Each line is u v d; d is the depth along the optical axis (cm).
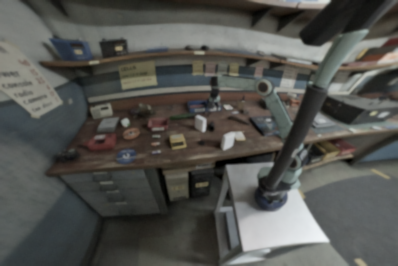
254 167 83.4
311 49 123.1
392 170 174.1
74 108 93.0
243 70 127.1
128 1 78.1
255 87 51.6
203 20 94.5
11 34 63.7
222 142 85.7
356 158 169.5
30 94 63.7
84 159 75.1
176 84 123.7
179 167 112.6
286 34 110.2
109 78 105.7
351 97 138.3
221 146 87.8
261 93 50.2
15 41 64.0
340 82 157.8
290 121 46.9
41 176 64.6
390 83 152.9
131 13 82.0
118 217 116.7
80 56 75.5
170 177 112.9
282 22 99.1
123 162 74.7
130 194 94.2
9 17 65.1
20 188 57.8
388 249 107.8
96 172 72.7
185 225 118.0
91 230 94.9
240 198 67.6
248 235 52.8
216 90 71.7
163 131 100.0
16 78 60.6
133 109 120.6
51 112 72.6
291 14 90.8
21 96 60.7
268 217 58.8
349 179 156.5
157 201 107.6
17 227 57.5
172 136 92.0
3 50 59.7
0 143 54.0
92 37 84.9
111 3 77.2
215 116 117.9
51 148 70.7
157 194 101.3
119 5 78.3
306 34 25.5
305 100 30.1
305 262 94.3
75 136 91.3
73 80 92.3
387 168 176.3
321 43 26.3
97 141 82.5
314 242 50.5
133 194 94.8
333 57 23.4
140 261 91.4
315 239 50.5
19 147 58.1
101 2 76.3
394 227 120.3
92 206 96.6
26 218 59.5
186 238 108.5
